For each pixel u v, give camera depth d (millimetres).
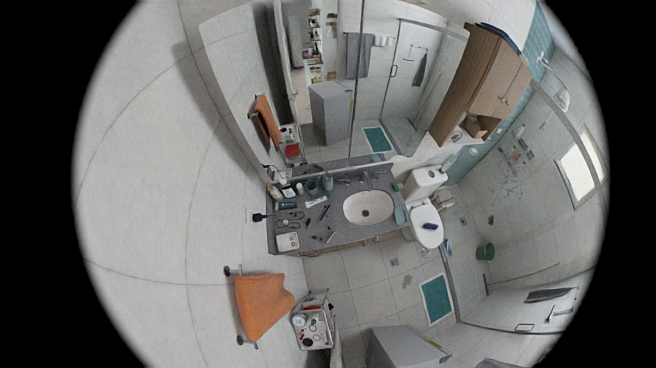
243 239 528
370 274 1464
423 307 1206
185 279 178
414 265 1496
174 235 195
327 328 671
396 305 1257
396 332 947
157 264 117
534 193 739
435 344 579
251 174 746
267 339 358
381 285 1394
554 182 455
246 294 318
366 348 977
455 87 484
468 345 509
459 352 492
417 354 506
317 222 917
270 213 890
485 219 1534
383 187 1055
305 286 1302
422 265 1489
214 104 413
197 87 295
